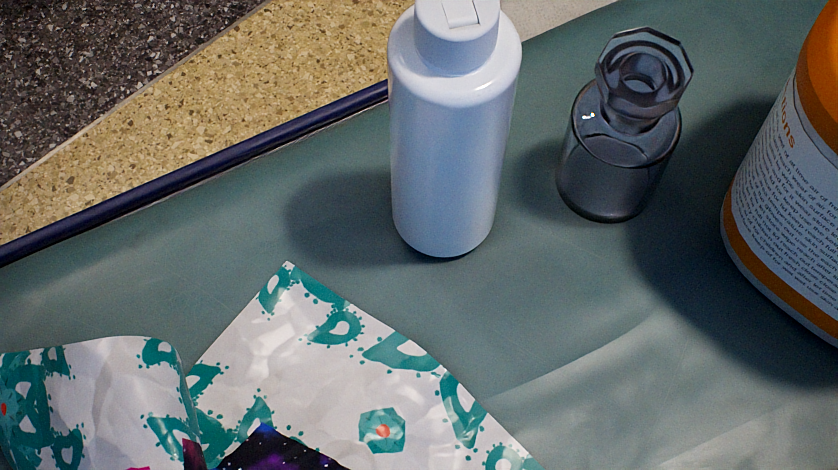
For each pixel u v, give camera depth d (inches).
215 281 20.05
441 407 18.87
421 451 18.50
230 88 55.79
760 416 19.08
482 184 17.70
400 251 20.35
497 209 20.72
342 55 56.72
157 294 19.92
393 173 18.35
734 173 21.12
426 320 19.78
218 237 20.42
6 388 17.71
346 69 56.36
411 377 18.98
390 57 15.40
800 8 22.78
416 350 19.24
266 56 56.63
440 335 19.66
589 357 19.49
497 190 18.79
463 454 18.64
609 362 19.46
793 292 19.02
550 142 21.33
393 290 20.02
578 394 19.20
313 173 21.01
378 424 18.40
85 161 53.92
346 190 20.87
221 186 21.12
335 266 20.21
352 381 18.99
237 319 19.67
